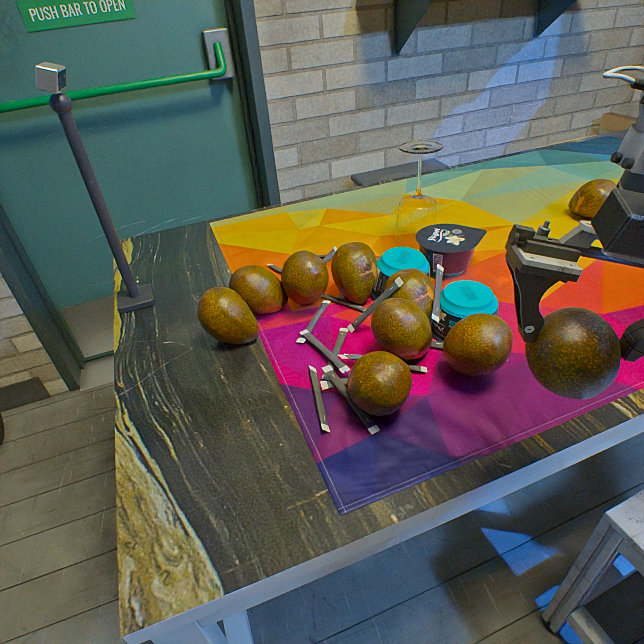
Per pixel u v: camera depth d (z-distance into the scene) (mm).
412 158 1719
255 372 614
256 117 1443
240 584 396
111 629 1058
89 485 1388
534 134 1863
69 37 1265
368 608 1055
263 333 680
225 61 1376
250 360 635
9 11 1185
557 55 1696
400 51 1480
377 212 992
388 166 1701
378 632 1014
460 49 1548
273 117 1452
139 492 478
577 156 1182
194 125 1516
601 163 1130
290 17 1310
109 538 1244
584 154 1190
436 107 1638
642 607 1003
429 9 1437
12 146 1359
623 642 953
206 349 662
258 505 456
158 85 1333
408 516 434
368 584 1099
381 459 487
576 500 1224
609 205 256
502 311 677
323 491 463
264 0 1263
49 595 1130
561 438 490
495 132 1789
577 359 340
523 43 1619
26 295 1472
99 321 1782
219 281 813
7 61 1242
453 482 459
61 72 564
